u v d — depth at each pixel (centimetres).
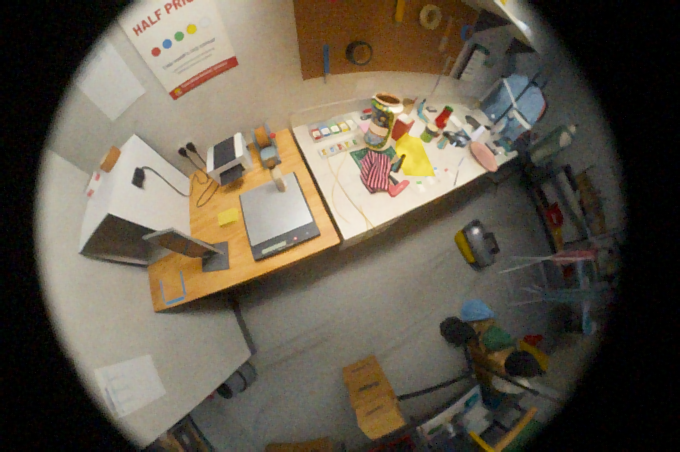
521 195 171.0
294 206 58.6
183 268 54.4
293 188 61.0
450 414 68.0
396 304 131.0
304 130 76.8
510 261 137.8
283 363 113.2
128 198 28.3
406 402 94.9
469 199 164.9
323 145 73.1
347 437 80.5
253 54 36.0
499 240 147.3
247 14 21.3
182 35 16.5
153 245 56.6
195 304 80.8
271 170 48.9
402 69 59.2
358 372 97.5
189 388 38.7
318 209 62.7
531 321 105.5
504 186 174.6
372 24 34.4
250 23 24.7
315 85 59.7
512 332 106.5
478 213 159.0
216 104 47.1
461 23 28.5
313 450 63.8
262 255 53.3
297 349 118.4
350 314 129.2
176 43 17.5
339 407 96.8
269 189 61.0
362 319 127.6
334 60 48.5
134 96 21.2
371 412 54.7
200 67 30.1
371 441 76.4
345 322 126.9
